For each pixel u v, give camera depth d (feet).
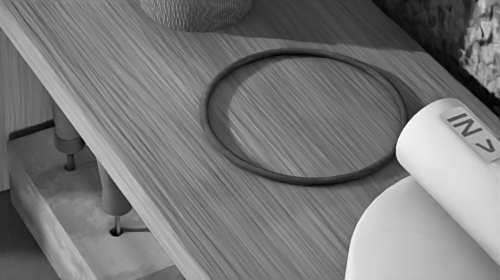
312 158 2.152
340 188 2.103
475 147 1.790
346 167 2.140
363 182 2.116
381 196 1.921
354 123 2.224
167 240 2.035
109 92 2.250
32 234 3.716
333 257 1.988
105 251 3.372
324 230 2.030
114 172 2.155
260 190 2.089
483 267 1.785
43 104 3.721
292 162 2.142
